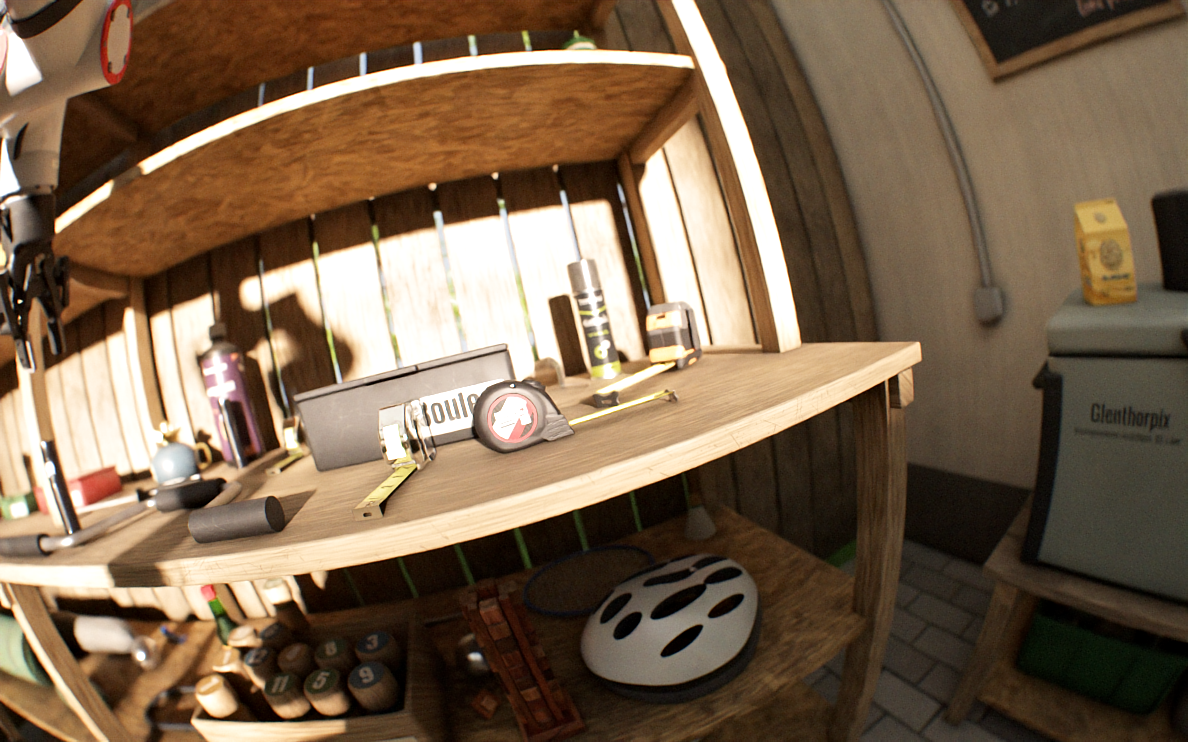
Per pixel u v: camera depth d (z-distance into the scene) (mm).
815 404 295
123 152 458
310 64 591
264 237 619
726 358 563
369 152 505
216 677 244
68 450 415
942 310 839
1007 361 667
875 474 373
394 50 675
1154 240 225
